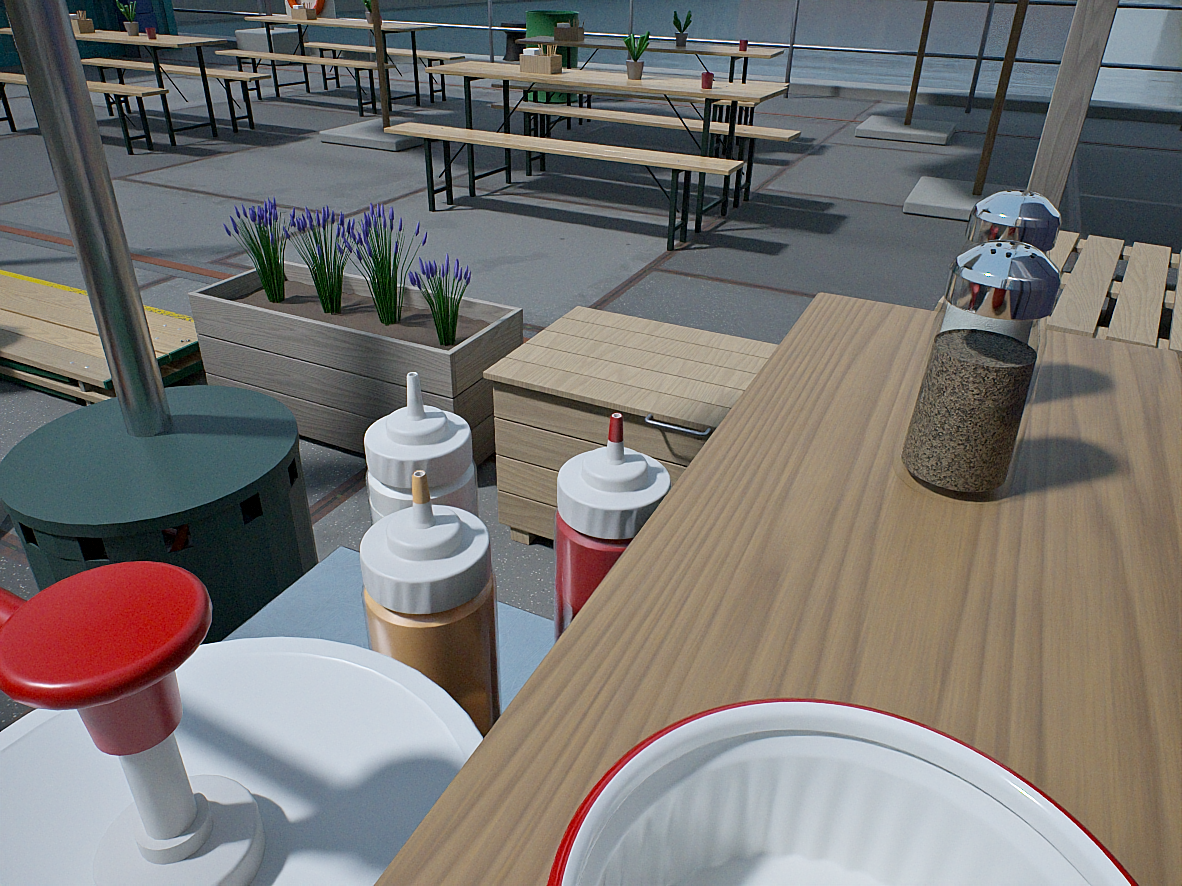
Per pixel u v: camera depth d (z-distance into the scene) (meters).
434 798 0.331
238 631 0.691
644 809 0.147
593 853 0.137
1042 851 0.139
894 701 0.218
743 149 5.328
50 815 0.321
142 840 0.286
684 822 0.158
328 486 2.556
